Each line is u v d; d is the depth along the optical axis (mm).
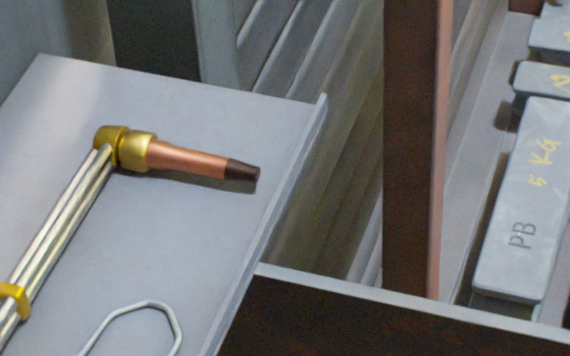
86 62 900
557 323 1235
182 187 814
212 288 758
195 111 861
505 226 1206
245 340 1094
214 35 955
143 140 810
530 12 1545
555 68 1386
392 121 998
